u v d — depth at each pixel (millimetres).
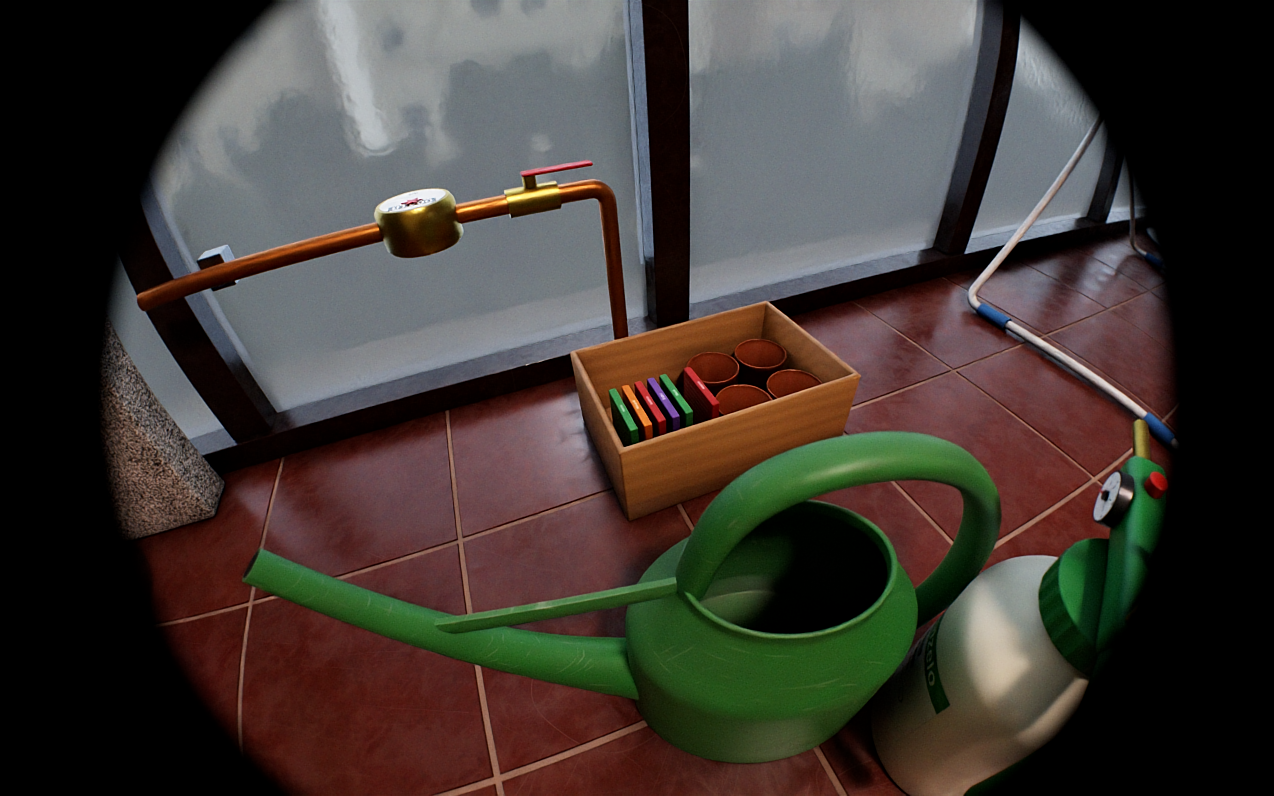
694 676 268
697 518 541
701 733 306
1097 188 1067
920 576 464
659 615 286
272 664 422
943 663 260
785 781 339
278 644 439
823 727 297
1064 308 844
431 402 698
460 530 549
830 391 532
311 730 375
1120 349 734
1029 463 563
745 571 423
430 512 569
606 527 539
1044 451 575
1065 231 1040
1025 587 237
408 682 413
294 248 465
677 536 524
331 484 612
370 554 525
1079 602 194
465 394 712
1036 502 517
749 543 390
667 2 501
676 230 688
